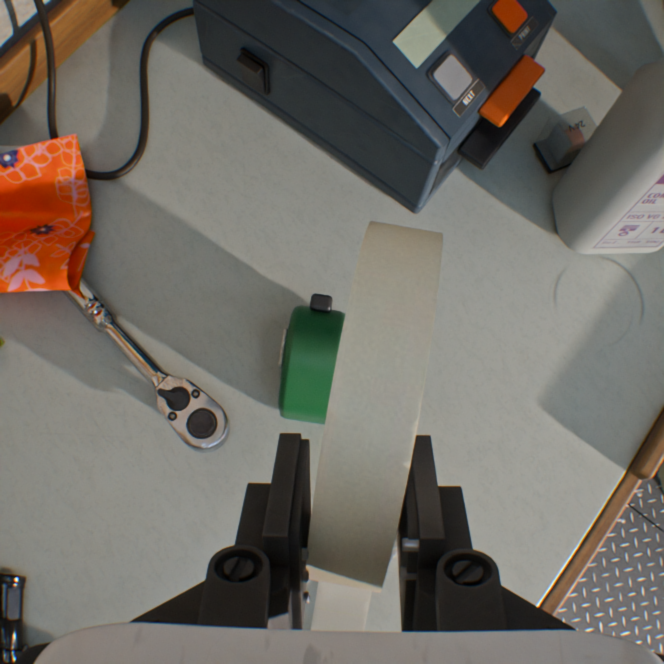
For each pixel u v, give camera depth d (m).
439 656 0.102
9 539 0.468
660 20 0.625
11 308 0.513
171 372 0.508
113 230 0.534
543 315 0.537
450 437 0.509
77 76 0.568
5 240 0.505
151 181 0.546
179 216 0.540
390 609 0.474
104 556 0.471
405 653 0.102
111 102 0.563
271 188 0.551
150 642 0.103
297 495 0.158
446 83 0.448
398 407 0.149
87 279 0.522
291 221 0.544
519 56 0.474
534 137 0.578
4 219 0.526
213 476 0.491
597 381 0.526
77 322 0.513
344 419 0.149
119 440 0.493
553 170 0.556
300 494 0.158
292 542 0.146
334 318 0.474
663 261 0.556
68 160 0.509
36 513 0.475
